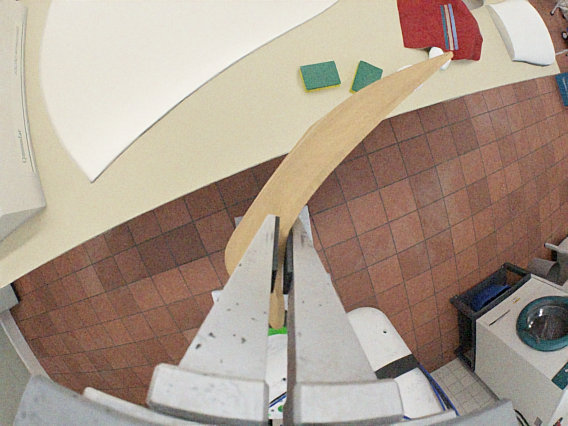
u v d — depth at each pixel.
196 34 0.512
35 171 0.520
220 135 0.553
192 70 0.526
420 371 0.333
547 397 0.593
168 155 0.552
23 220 0.519
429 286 1.565
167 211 1.419
